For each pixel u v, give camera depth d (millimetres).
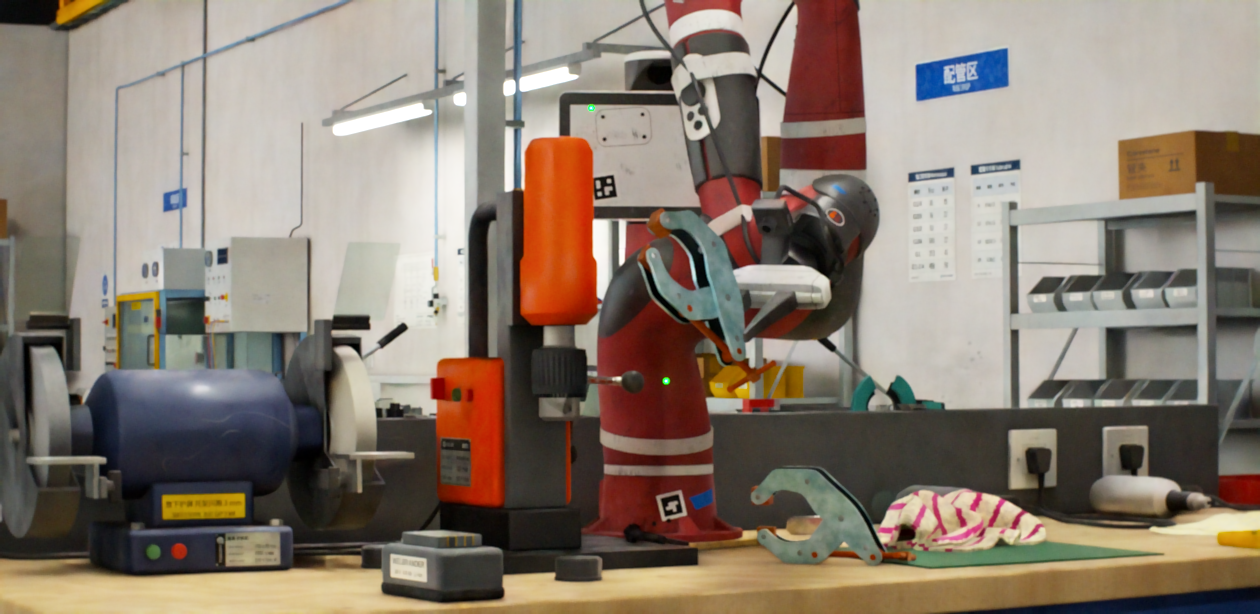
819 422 3267
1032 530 2896
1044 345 8285
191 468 2555
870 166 9248
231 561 2550
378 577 2511
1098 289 7374
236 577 2499
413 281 13170
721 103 2726
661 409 2915
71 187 19624
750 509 3212
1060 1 8195
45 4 19702
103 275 18707
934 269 8868
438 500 2996
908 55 9018
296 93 14837
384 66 13570
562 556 2491
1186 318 6932
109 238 18569
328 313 14315
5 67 19531
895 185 9098
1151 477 3324
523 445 2646
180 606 2185
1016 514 2916
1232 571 2681
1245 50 7358
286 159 14983
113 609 2148
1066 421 3474
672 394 2920
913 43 8988
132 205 18007
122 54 18322
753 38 10017
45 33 19701
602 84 11216
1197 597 2700
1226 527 3010
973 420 3392
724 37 2757
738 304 2392
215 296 14591
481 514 2679
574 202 2579
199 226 16533
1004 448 3418
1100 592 2585
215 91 16257
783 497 3238
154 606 2181
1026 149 8376
